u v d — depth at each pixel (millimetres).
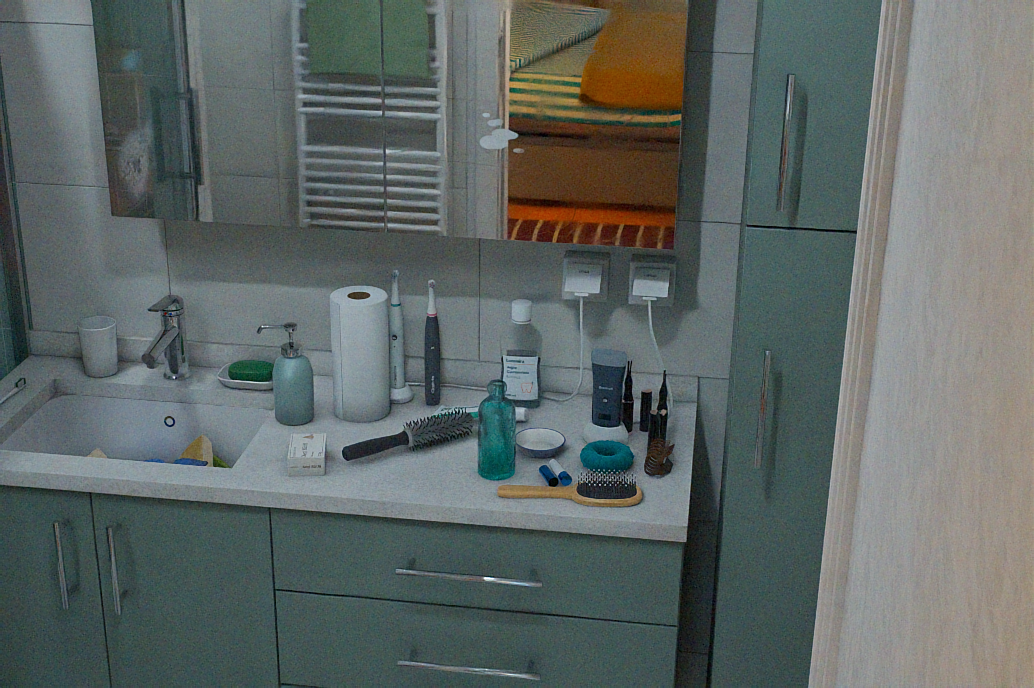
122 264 2817
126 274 2824
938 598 568
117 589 2477
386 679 2521
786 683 2493
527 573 2402
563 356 2760
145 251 2800
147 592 2522
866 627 790
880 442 784
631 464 2483
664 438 2570
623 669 2445
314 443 2485
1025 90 470
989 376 497
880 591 742
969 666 497
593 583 2391
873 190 816
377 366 2612
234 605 2507
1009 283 474
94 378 2803
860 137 2128
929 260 652
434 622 2463
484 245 2698
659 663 2431
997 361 485
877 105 805
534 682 2480
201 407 2778
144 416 2799
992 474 481
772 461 2341
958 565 531
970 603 503
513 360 2668
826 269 2209
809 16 2073
